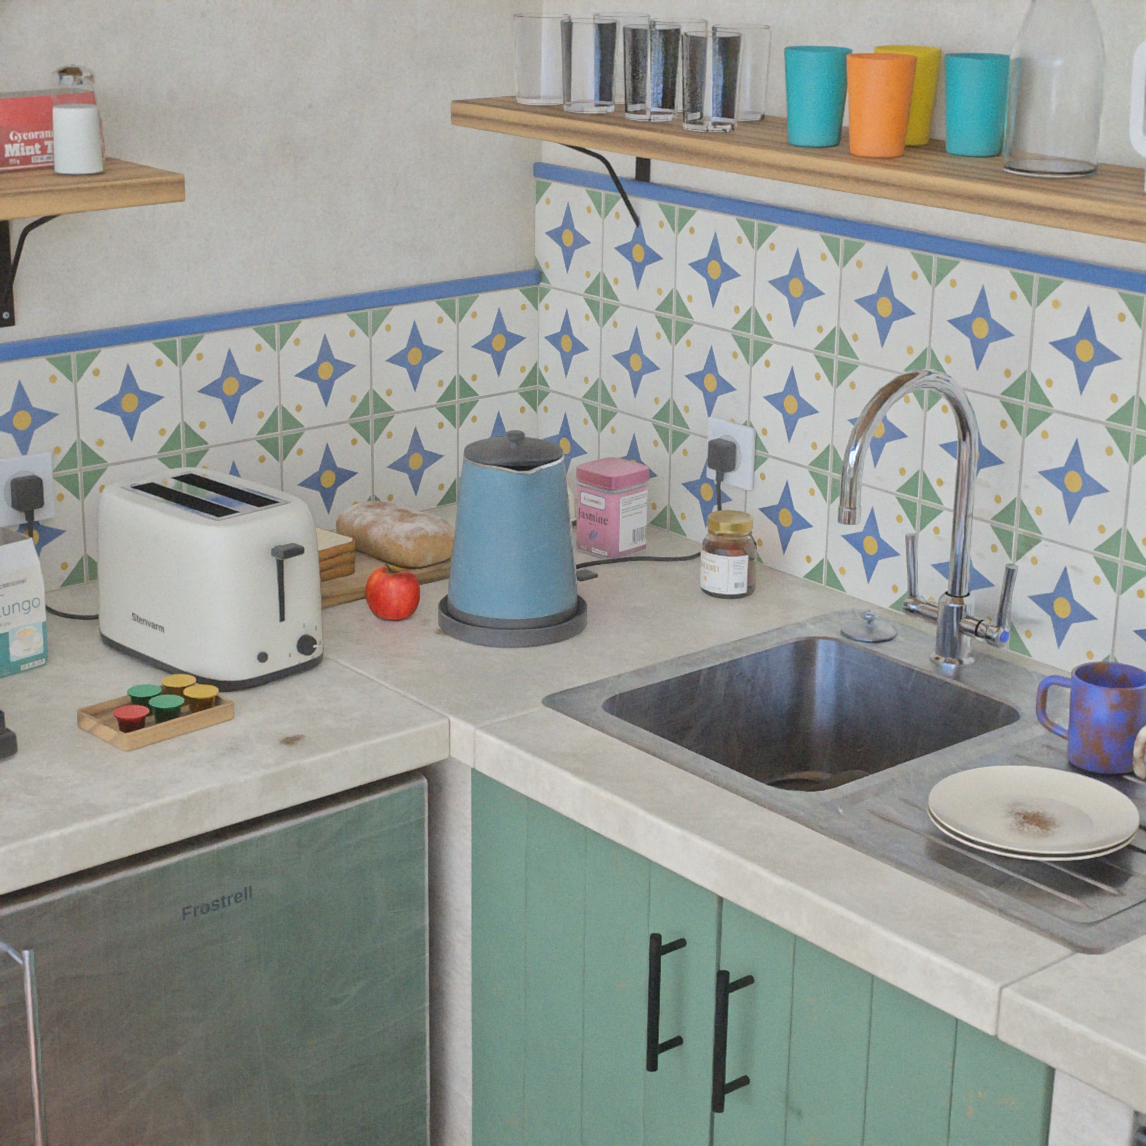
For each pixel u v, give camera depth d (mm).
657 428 3021
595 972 2326
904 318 2638
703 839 2113
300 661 2498
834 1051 2059
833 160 2376
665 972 2233
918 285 2611
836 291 2714
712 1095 2219
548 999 2402
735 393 2888
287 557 2418
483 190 3067
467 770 2446
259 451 2922
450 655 2577
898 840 2125
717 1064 2127
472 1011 2524
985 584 2620
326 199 2905
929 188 2277
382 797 2397
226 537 2404
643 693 2496
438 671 2527
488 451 2591
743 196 2825
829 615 2716
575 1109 2403
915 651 2603
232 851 2283
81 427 2742
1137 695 2249
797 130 2469
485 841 2437
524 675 2519
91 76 2433
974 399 2579
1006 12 2452
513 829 2391
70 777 2230
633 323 3017
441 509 3135
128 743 2291
